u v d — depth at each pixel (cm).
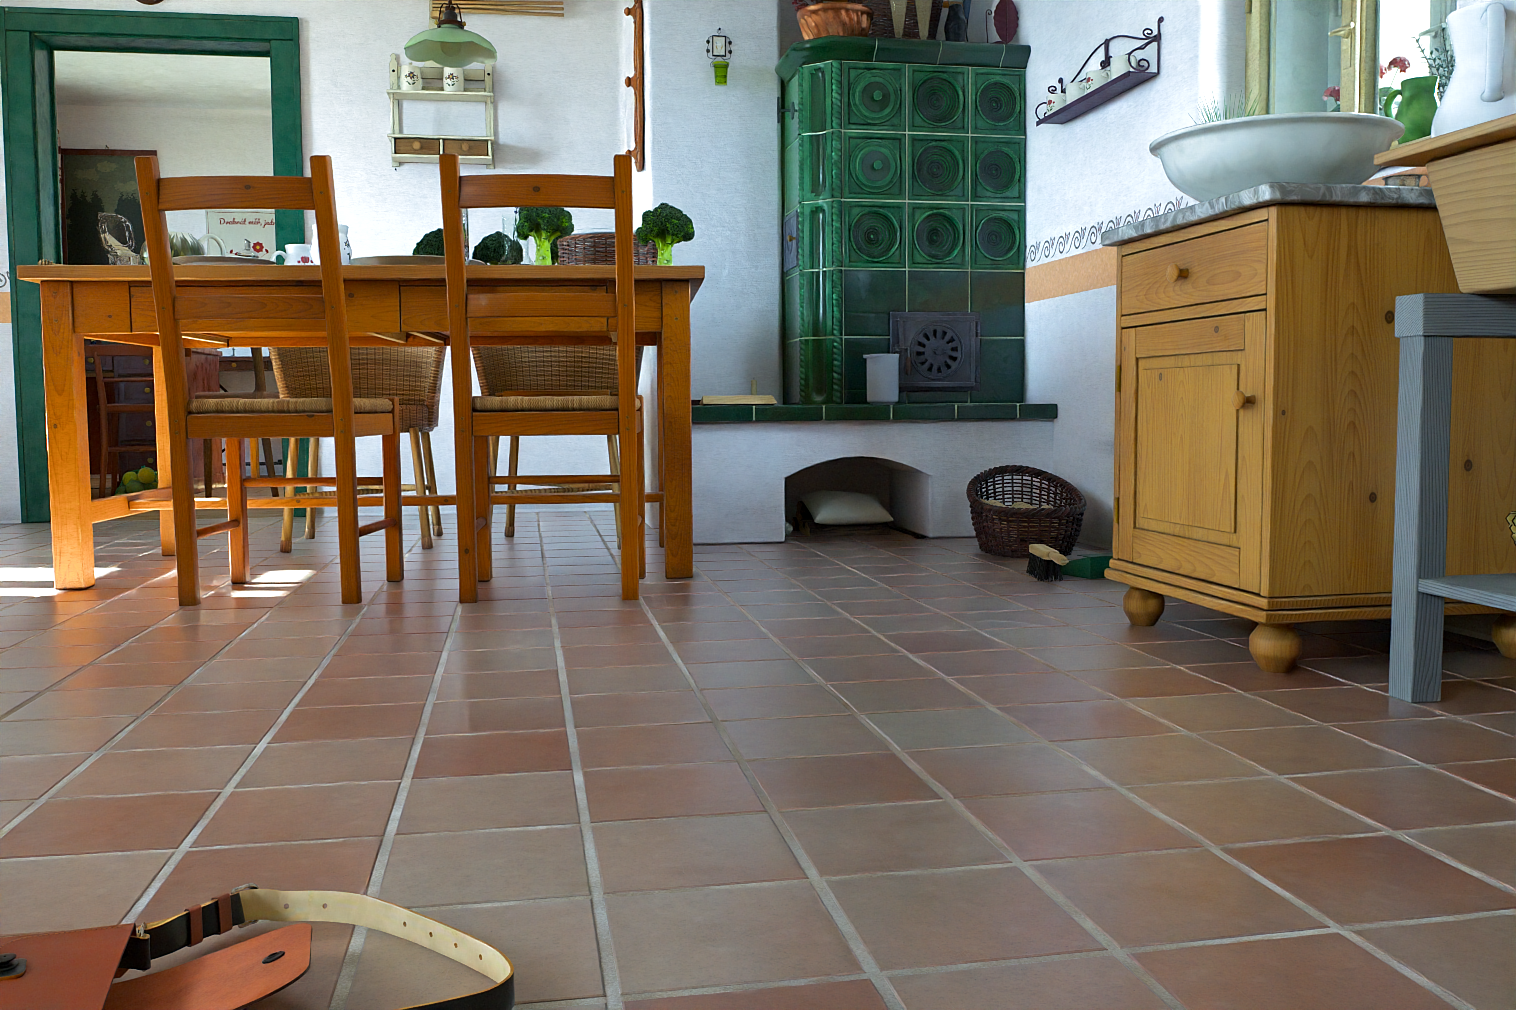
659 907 108.3
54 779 146.5
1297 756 152.7
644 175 448.6
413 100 502.3
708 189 442.9
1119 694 186.4
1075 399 393.6
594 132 516.2
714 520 392.2
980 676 200.3
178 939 98.0
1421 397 175.5
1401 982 92.6
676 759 154.0
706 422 389.6
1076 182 389.3
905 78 417.1
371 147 500.7
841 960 97.7
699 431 389.3
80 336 302.1
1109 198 367.8
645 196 446.6
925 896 110.3
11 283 477.6
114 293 298.6
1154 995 91.3
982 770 148.3
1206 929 102.6
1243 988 92.1
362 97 498.7
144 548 393.3
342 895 105.1
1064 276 399.3
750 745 160.1
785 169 446.6
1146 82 344.4
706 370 447.5
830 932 102.9
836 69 411.7
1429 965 95.4
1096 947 99.5
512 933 103.0
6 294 480.1
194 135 806.5
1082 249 386.3
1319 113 200.3
